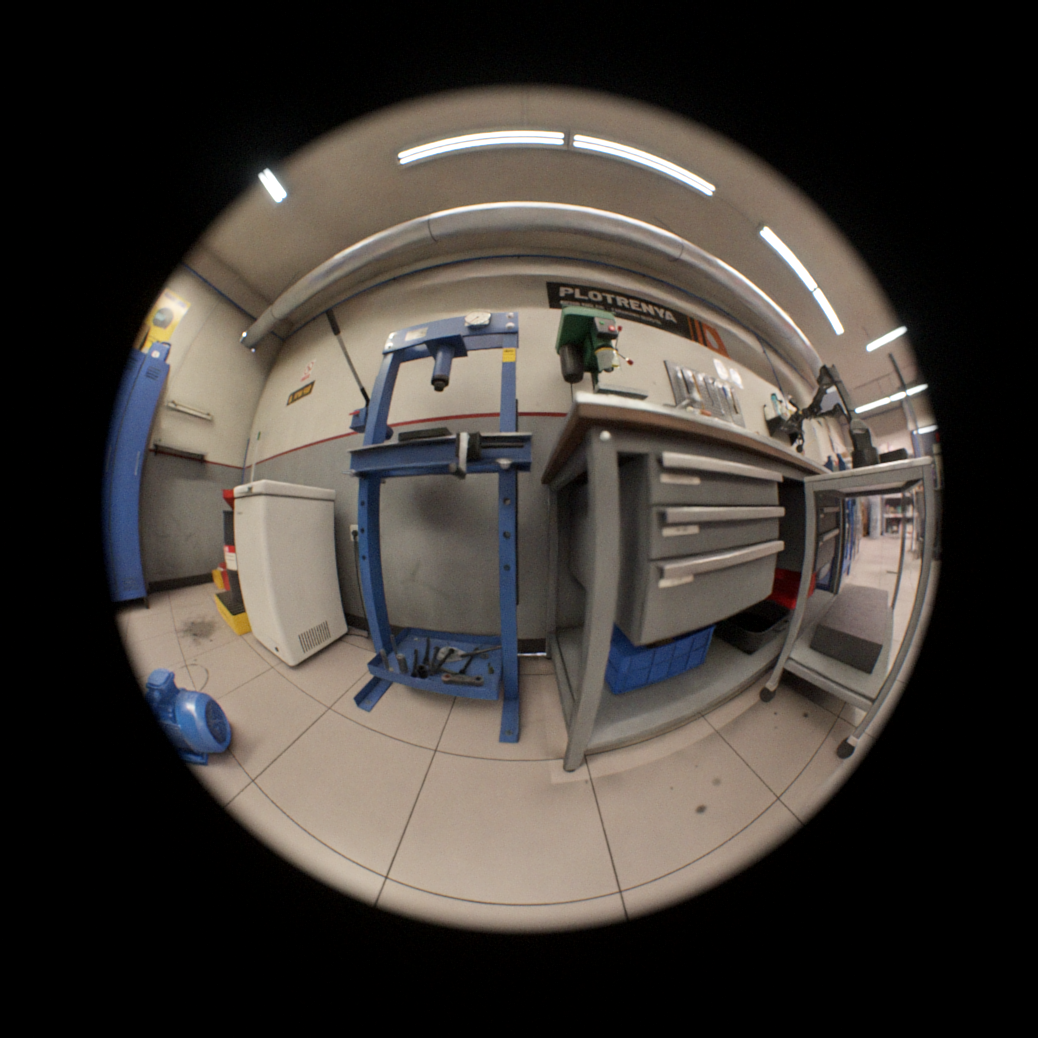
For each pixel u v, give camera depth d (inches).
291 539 22.89
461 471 18.49
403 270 42.58
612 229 21.35
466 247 41.02
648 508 12.96
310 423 40.16
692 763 7.29
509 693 24.71
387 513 39.12
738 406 39.14
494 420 39.68
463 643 32.80
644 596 12.74
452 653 28.61
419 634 33.07
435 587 38.58
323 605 28.33
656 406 11.50
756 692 11.49
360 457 25.58
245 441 38.69
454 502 39.15
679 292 41.87
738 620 24.26
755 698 10.64
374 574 26.49
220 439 24.46
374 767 8.21
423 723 17.70
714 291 38.89
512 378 26.30
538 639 38.14
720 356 40.64
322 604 28.12
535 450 39.43
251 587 16.35
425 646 30.19
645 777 8.19
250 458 40.21
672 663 18.05
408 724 16.78
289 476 39.65
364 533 25.62
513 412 26.10
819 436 40.00
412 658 26.08
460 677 22.72
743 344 41.19
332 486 39.41
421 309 41.20
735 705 11.93
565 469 22.79
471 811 6.14
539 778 10.91
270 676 11.70
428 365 40.30
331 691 16.98
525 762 13.30
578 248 41.63
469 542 38.88
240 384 27.27
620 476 17.16
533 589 38.53
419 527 39.00
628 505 15.80
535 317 40.73
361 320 41.50
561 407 39.74
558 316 40.75
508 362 26.40
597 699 11.93
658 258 36.08
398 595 38.51
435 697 23.49
